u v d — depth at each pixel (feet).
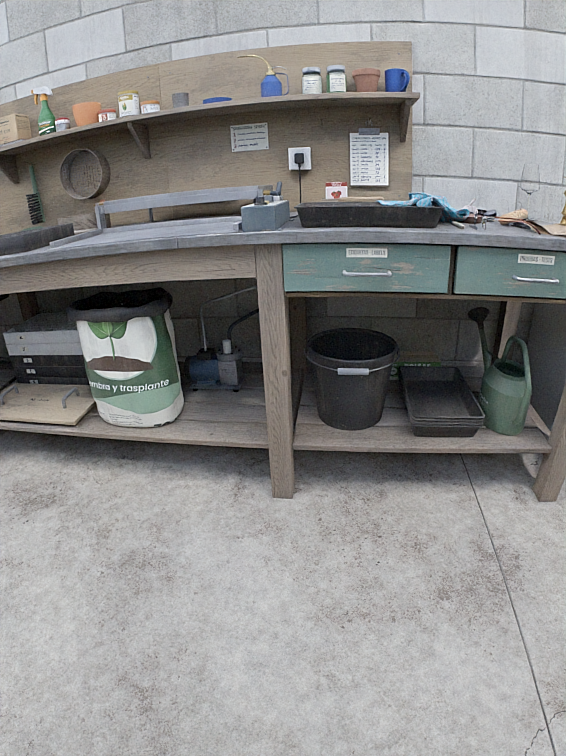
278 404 3.970
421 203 3.308
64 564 3.691
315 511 4.307
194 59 4.517
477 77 4.213
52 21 4.443
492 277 3.102
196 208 5.435
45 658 2.777
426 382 5.065
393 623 3.042
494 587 3.216
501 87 4.200
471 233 2.936
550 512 3.914
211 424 4.687
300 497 4.519
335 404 4.299
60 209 5.667
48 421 4.721
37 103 4.731
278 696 2.567
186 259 3.452
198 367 5.342
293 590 3.422
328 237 3.129
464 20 3.906
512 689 2.390
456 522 3.977
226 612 3.242
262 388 5.459
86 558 3.773
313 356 4.246
